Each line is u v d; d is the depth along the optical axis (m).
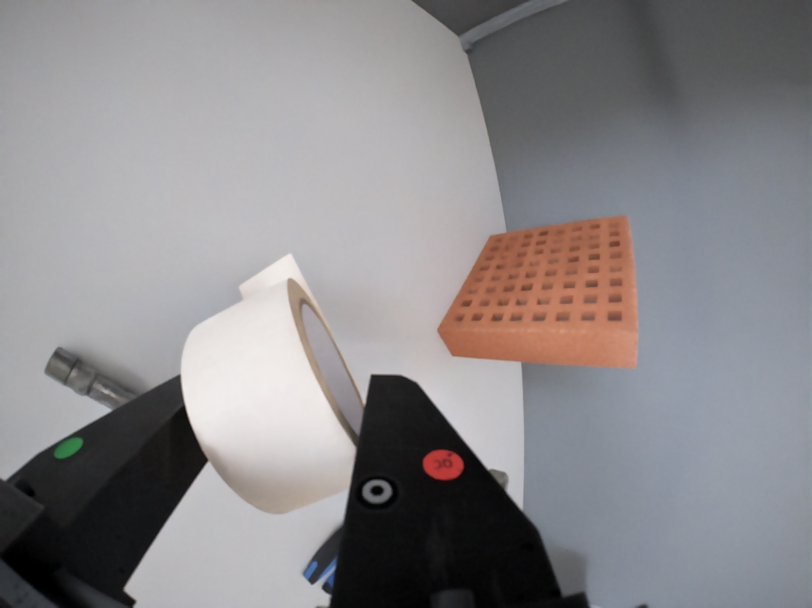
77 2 0.076
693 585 0.326
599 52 0.318
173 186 0.154
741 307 0.277
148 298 0.146
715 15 0.173
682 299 0.342
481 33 0.418
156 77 0.133
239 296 0.190
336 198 0.251
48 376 0.093
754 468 0.265
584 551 0.520
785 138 0.174
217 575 0.155
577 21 0.317
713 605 0.282
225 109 0.174
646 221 0.357
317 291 0.237
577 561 0.536
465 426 0.403
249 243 0.195
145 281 0.145
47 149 0.092
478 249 0.436
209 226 0.174
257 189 0.198
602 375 0.455
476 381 0.425
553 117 0.407
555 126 0.410
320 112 0.235
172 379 0.088
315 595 0.213
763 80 0.167
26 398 0.088
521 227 0.502
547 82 0.392
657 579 0.389
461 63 0.442
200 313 0.170
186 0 0.132
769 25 0.125
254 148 0.194
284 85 0.207
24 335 0.090
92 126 0.110
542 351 0.282
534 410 0.563
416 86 0.340
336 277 0.251
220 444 0.072
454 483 0.053
